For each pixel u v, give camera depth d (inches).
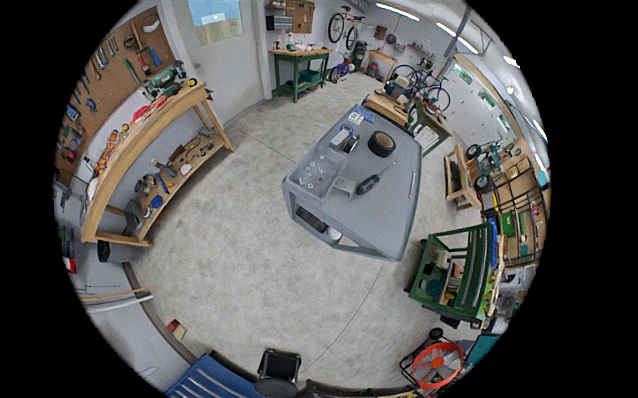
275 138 62.04
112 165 12.14
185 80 28.48
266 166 54.70
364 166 16.49
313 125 68.17
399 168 17.01
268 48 47.99
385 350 23.09
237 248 40.12
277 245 41.85
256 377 16.64
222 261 37.56
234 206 46.35
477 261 13.43
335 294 35.69
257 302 32.96
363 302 34.23
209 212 44.38
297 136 63.49
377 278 38.04
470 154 45.97
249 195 48.67
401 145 19.45
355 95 91.79
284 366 19.91
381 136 17.75
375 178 14.62
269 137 62.16
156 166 36.77
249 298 33.26
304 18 41.60
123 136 16.29
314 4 34.74
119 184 23.58
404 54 82.44
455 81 60.37
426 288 29.79
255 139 61.16
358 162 16.69
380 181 15.68
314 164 15.78
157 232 37.41
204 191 47.80
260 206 47.19
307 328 29.91
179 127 41.06
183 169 41.71
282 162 56.06
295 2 28.64
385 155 16.96
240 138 61.12
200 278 33.60
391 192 15.11
